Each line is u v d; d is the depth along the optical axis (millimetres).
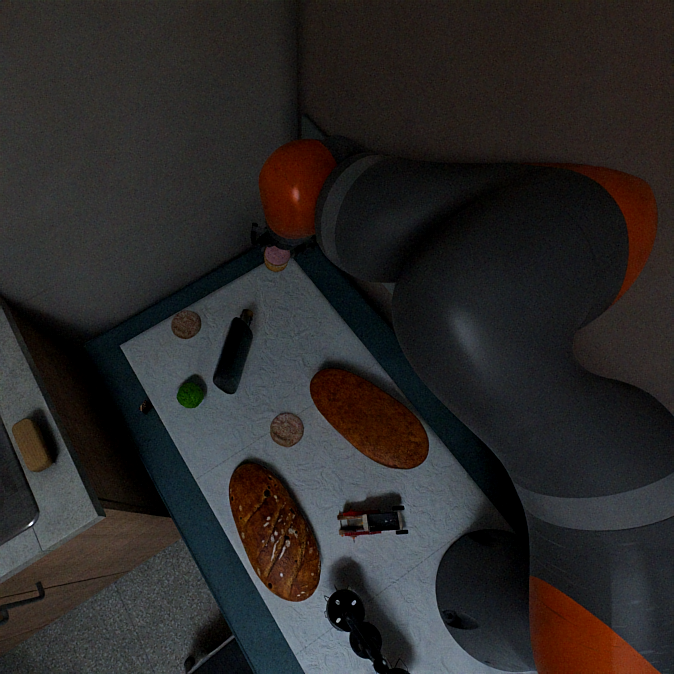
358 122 703
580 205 273
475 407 314
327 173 556
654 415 308
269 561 743
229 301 989
